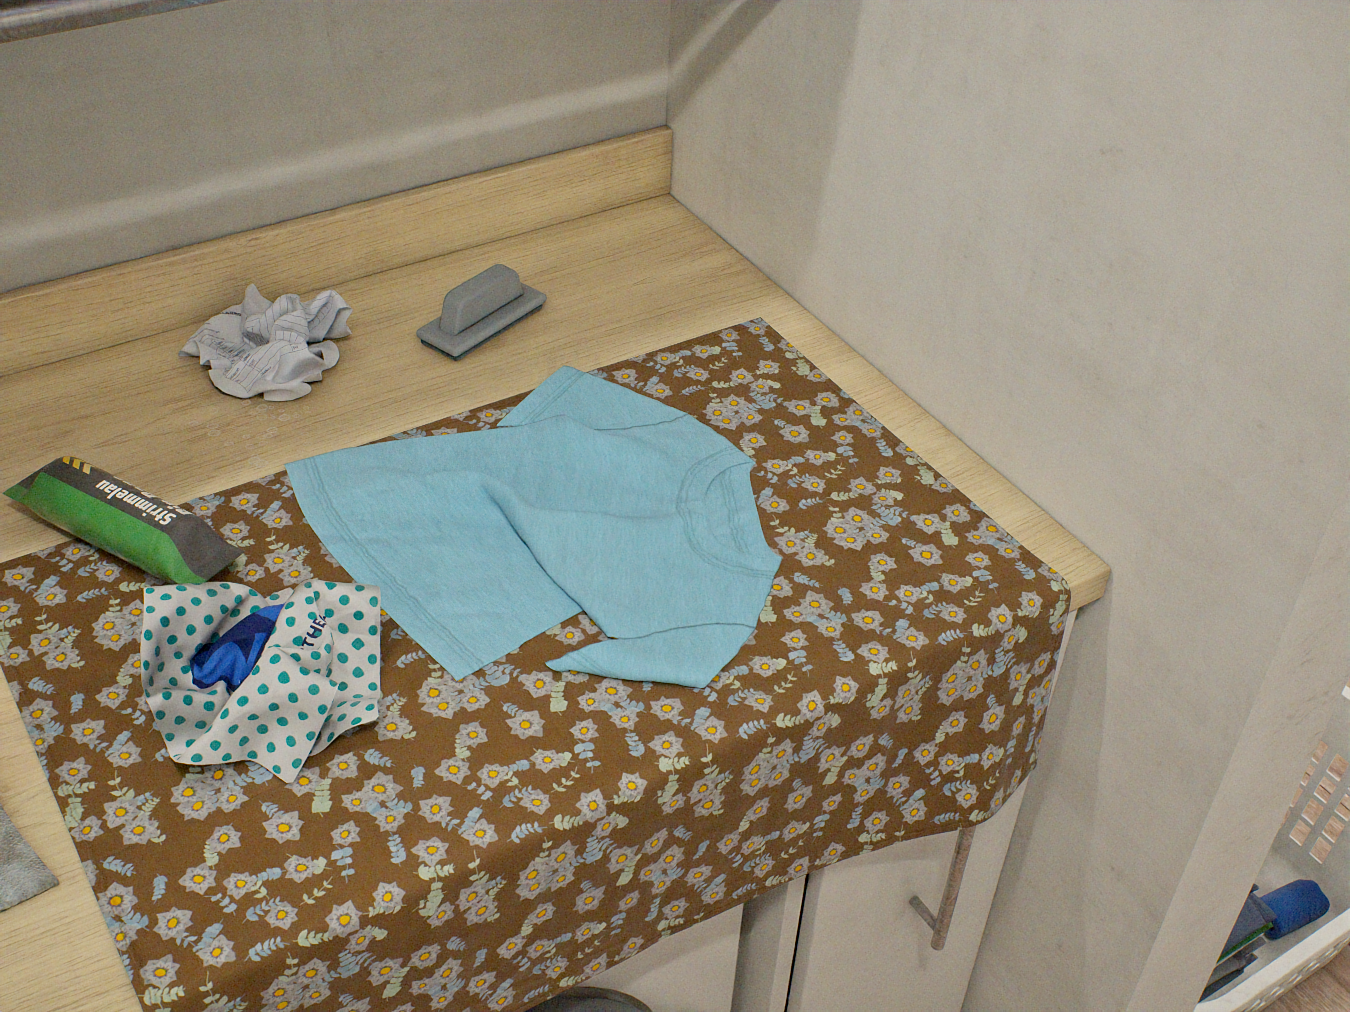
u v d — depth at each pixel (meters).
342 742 1.036
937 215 1.251
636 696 1.079
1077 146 1.096
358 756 1.028
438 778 1.018
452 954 1.008
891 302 1.342
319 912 0.935
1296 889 2.032
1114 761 1.282
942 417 1.332
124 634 1.103
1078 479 1.208
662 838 1.071
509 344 1.390
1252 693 1.121
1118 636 1.227
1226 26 0.956
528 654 1.105
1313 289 0.964
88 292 1.319
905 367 1.355
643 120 1.553
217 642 1.054
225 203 1.360
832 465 1.280
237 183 1.355
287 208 1.396
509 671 1.092
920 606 1.159
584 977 1.117
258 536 1.185
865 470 1.277
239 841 0.974
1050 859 1.406
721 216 1.536
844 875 1.269
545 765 1.030
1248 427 1.044
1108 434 1.163
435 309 1.426
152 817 0.985
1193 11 0.974
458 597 1.142
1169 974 1.388
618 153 1.537
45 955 0.909
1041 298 1.178
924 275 1.291
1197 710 1.176
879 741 1.146
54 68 1.215
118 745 1.028
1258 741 1.173
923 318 1.311
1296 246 0.964
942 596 1.168
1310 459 1.008
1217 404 1.061
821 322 1.439
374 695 1.064
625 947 1.125
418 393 1.330
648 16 1.485
